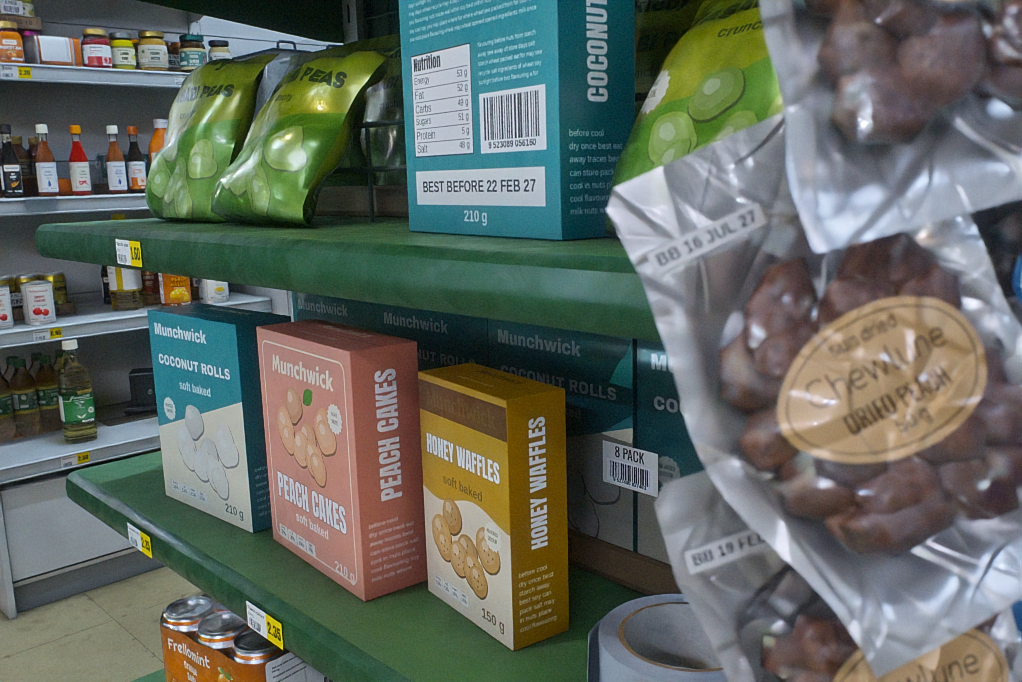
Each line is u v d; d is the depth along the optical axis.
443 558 0.694
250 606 0.731
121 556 2.489
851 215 0.186
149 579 2.498
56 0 2.613
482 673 0.601
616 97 0.528
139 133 2.818
